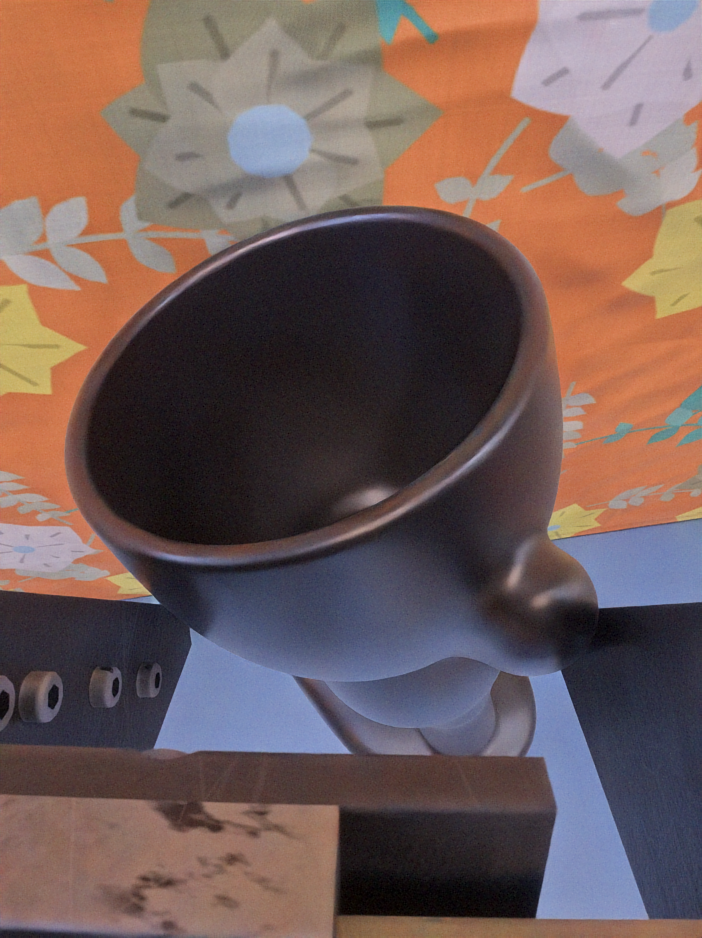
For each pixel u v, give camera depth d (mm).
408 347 171
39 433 285
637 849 103
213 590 101
